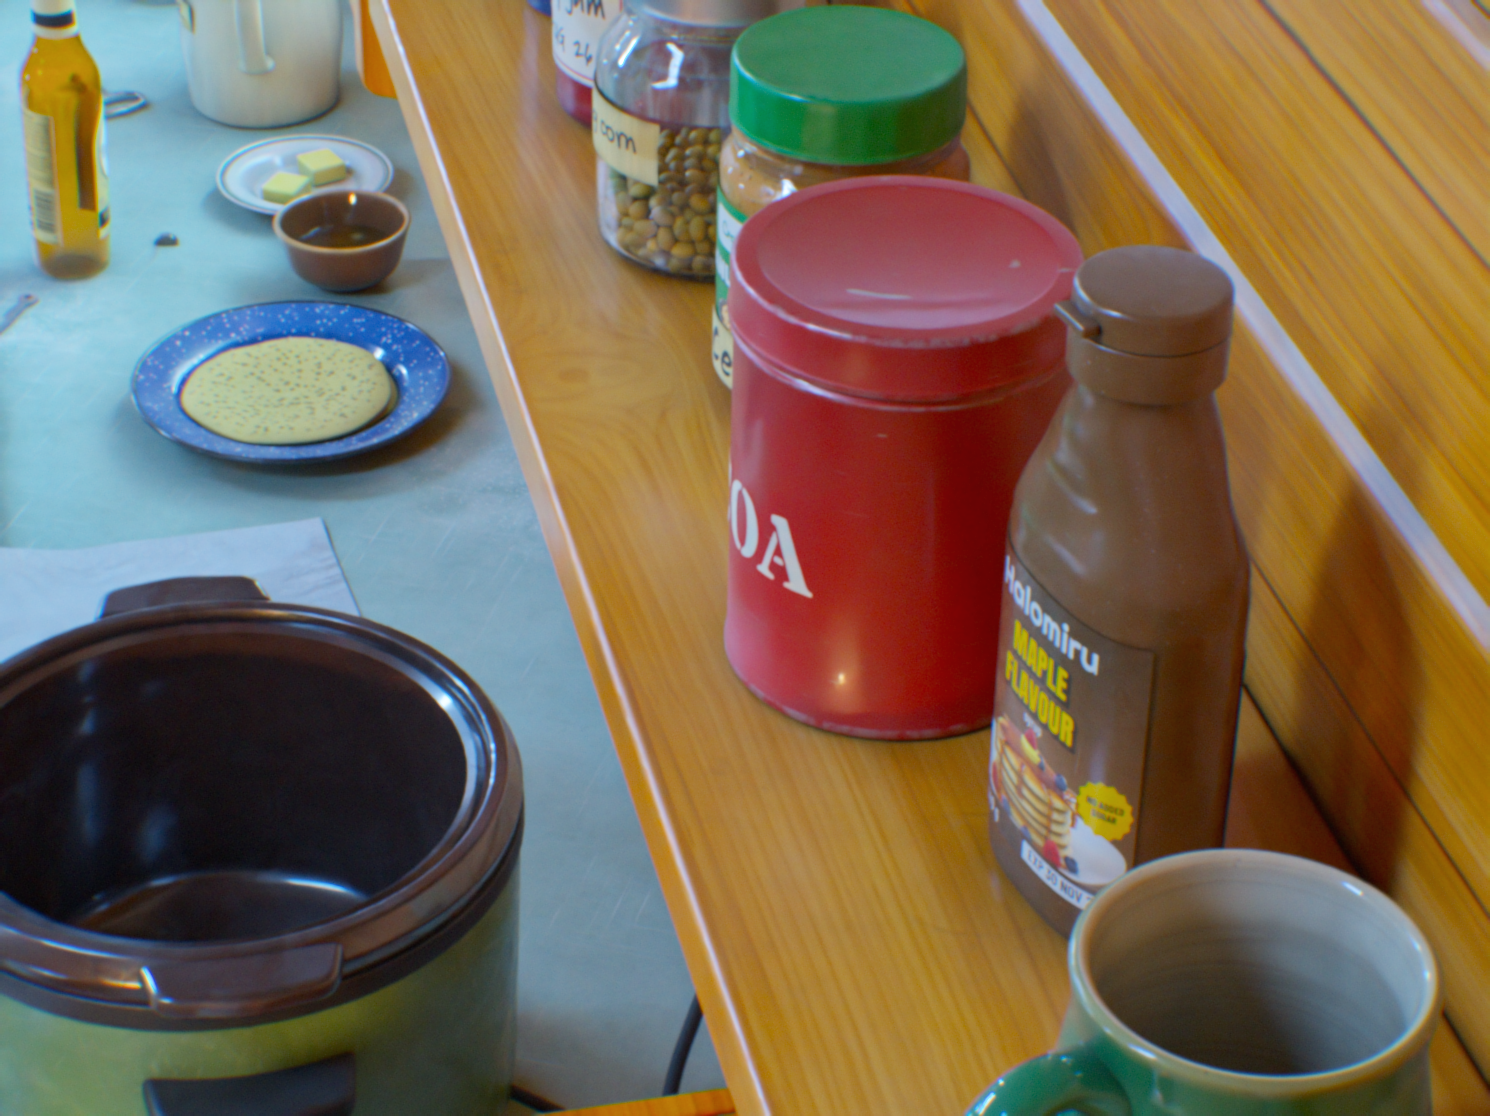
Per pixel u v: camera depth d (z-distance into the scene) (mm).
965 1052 828
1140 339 777
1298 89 879
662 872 911
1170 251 801
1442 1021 841
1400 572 847
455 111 1261
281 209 2124
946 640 919
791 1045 829
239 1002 1276
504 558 1874
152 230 2190
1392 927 725
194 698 1501
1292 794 918
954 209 929
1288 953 749
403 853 1508
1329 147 863
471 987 1377
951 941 863
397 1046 1350
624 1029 1548
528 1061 1529
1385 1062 685
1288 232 897
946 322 876
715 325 1082
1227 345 789
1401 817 863
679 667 963
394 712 1478
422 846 1494
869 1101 813
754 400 904
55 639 1468
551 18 1332
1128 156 1019
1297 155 884
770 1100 813
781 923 868
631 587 997
